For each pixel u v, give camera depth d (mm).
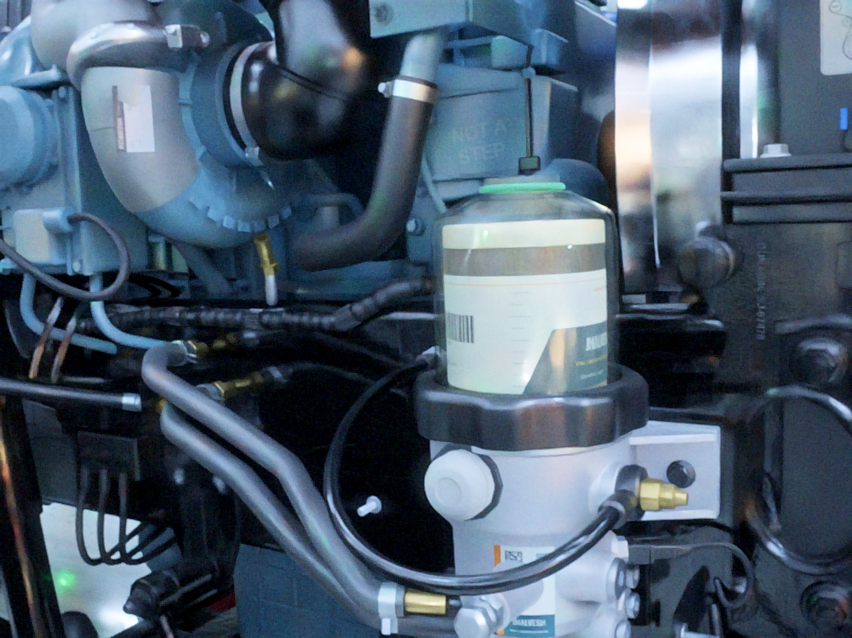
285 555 1258
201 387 897
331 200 1015
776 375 645
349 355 873
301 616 1249
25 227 903
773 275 637
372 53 766
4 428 1026
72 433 1121
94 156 899
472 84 819
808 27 609
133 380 1033
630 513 510
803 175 602
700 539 632
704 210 720
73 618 1211
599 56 1133
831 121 609
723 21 700
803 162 597
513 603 518
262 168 886
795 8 611
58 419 1039
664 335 706
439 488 529
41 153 874
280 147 834
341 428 650
